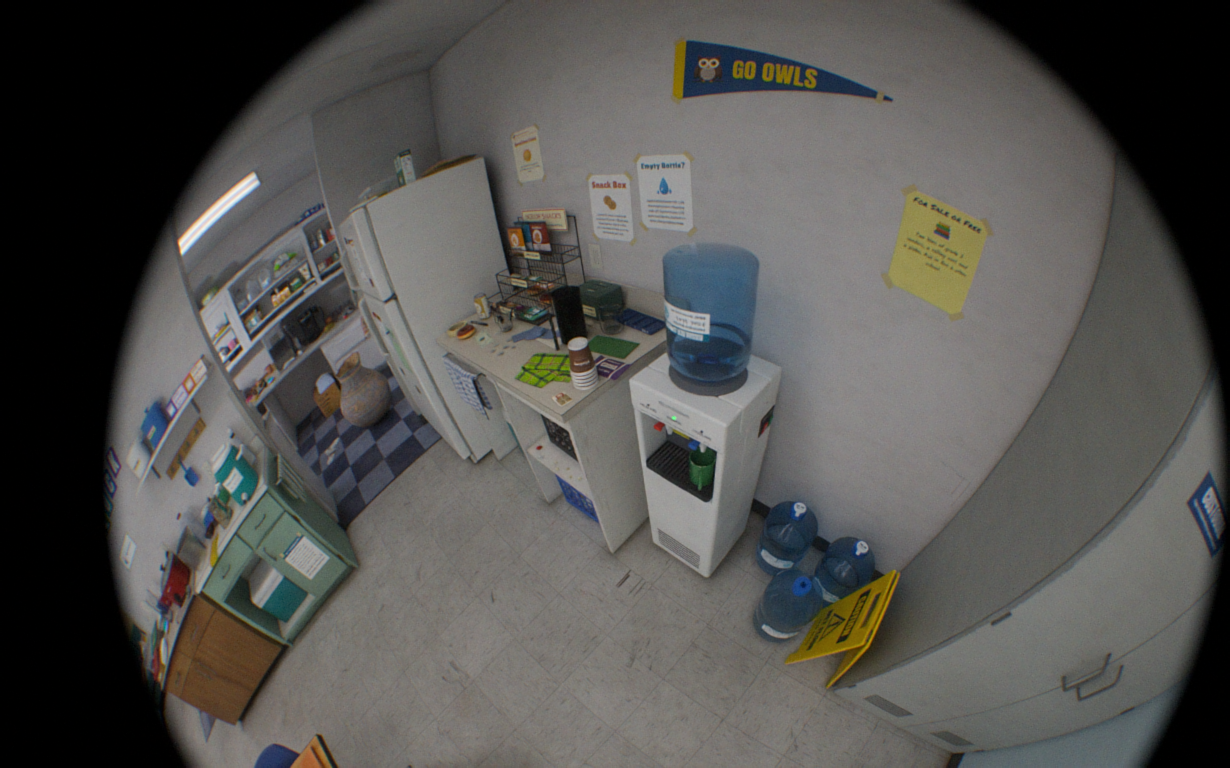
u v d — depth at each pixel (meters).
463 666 1.377
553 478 1.862
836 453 1.268
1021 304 0.505
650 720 1.258
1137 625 0.165
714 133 0.711
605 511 1.500
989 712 0.617
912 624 0.907
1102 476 0.267
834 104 0.468
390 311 1.221
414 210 1.027
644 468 1.309
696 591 1.610
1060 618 0.339
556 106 0.839
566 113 0.854
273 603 1.156
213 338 1.173
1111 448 0.250
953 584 0.769
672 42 0.486
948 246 0.565
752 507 1.838
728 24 0.374
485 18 0.432
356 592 1.569
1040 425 0.562
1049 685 0.399
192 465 0.644
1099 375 0.302
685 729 1.229
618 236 1.208
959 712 0.726
